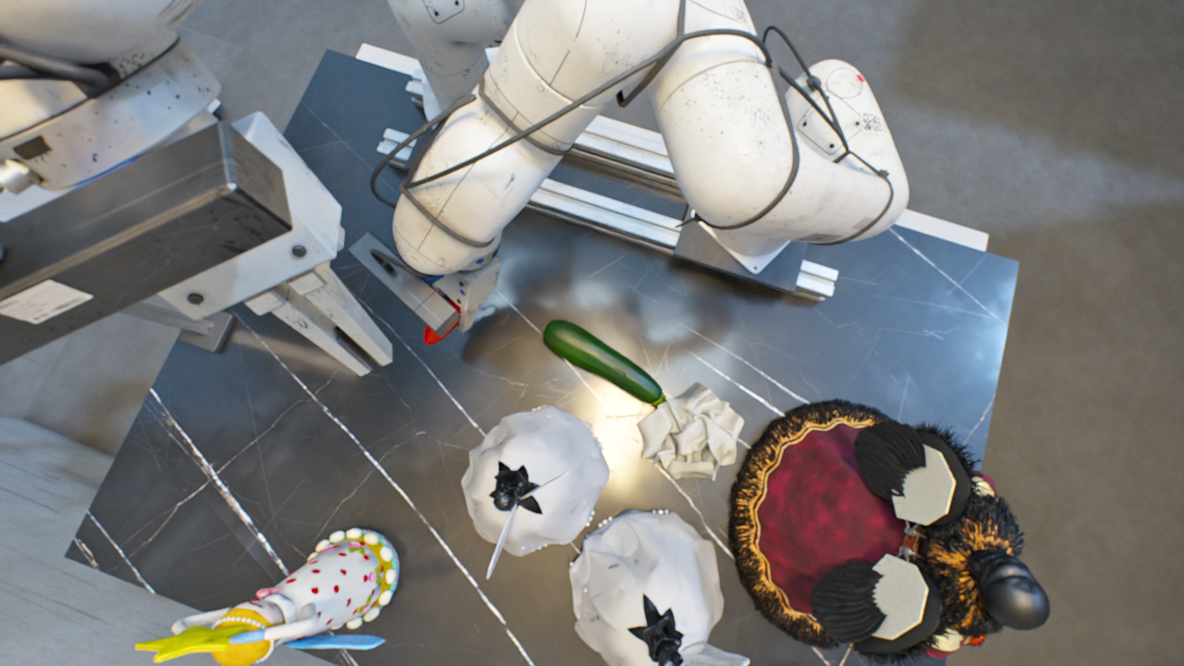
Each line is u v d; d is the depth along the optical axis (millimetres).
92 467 1353
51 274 148
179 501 694
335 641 515
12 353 168
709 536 684
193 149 154
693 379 727
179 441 710
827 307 748
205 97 199
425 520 689
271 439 711
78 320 167
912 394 722
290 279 258
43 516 1041
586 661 654
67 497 1152
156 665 766
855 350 735
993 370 729
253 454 707
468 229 383
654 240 730
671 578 521
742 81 310
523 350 736
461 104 336
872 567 483
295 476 701
